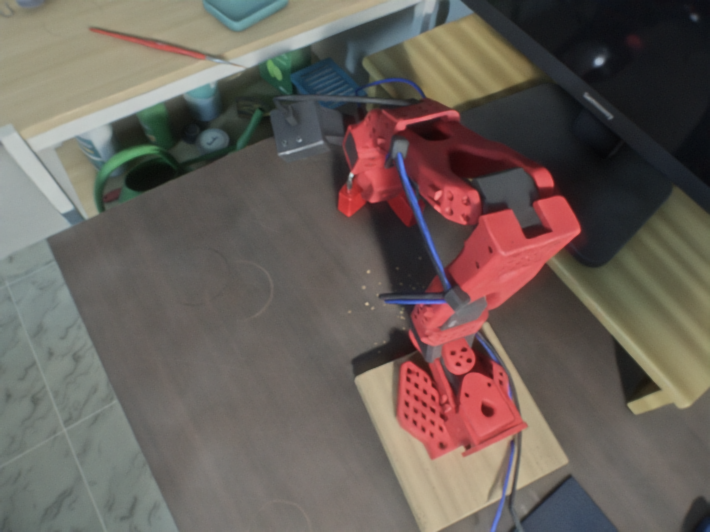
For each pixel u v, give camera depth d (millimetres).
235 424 449
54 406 1148
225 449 439
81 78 502
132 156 654
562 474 446
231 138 913
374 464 440
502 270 269
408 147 319
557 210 255
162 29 544
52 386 1168
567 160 494
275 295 511
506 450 437
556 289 535
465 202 267
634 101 397
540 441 442
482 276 271
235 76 989
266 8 551
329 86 853
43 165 513
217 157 881
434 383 444
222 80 982
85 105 486
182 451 435
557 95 537
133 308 495
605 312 431
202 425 447
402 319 507
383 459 443
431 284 328
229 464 433
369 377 460
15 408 1139
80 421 1136
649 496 441
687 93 359
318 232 550
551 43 435
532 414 453
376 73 557
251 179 578
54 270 1308
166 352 476
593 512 429
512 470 429
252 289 513
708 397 488
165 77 513
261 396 462
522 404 457
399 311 511
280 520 415
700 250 468
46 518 1039
